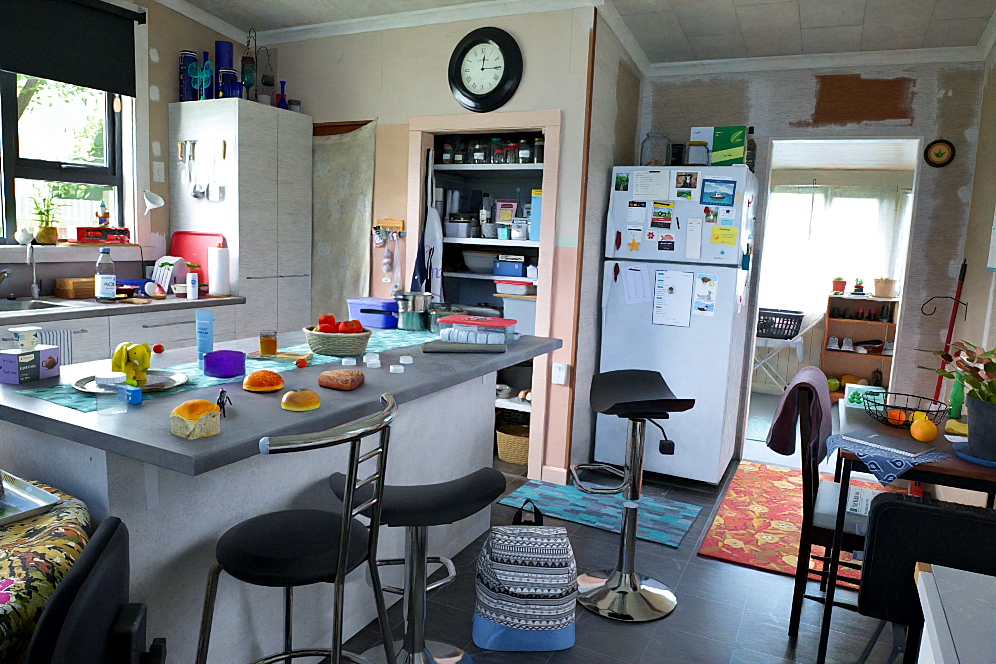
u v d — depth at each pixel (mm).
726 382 3579
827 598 2066
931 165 3620
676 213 3600
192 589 1603
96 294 3168
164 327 3339
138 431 1346
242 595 1753
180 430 1325
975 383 1996
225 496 1670
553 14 3443
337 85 4086
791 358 6127
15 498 1346
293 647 1954
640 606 2439
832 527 2224
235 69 4302
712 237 3530
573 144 3471
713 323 3575
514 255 4109
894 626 1811
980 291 3096
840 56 3726
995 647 818
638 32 3742
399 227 3973
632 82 4053
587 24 3371
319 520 1606
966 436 2218
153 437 1314
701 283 3581
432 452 2566
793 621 2313
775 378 6207
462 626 2310
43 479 1490
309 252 4279
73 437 1377
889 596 1817
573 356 3595
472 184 4644
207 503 1621
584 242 3560
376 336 2708
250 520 1594
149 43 3745
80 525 1244
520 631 2162
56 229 3376
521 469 3920
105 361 2000
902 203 5517
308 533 1531
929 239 3676
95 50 3446
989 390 1914
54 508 1309
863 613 1856
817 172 5829
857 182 5700
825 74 3815
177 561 1557
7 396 1557
